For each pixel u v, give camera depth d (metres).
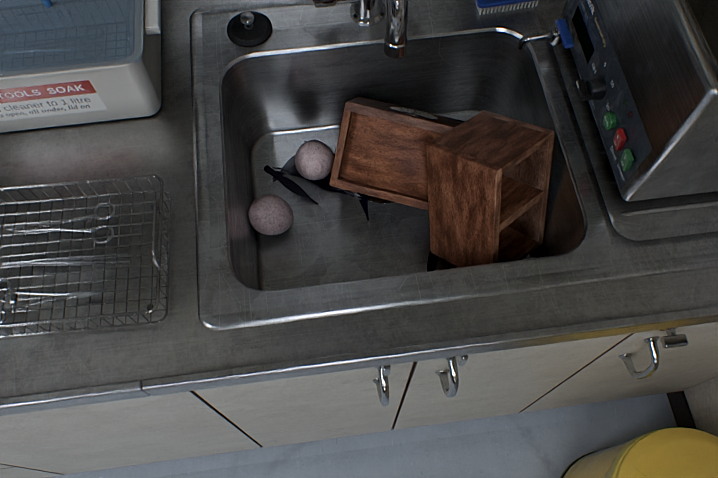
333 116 1.000
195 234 0.754
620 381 1.224
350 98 0.967
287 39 0.874
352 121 0.864
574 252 0.738
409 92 0.973
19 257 0.743
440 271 0.730
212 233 0.752
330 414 1.135
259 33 0.869
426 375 0.929
